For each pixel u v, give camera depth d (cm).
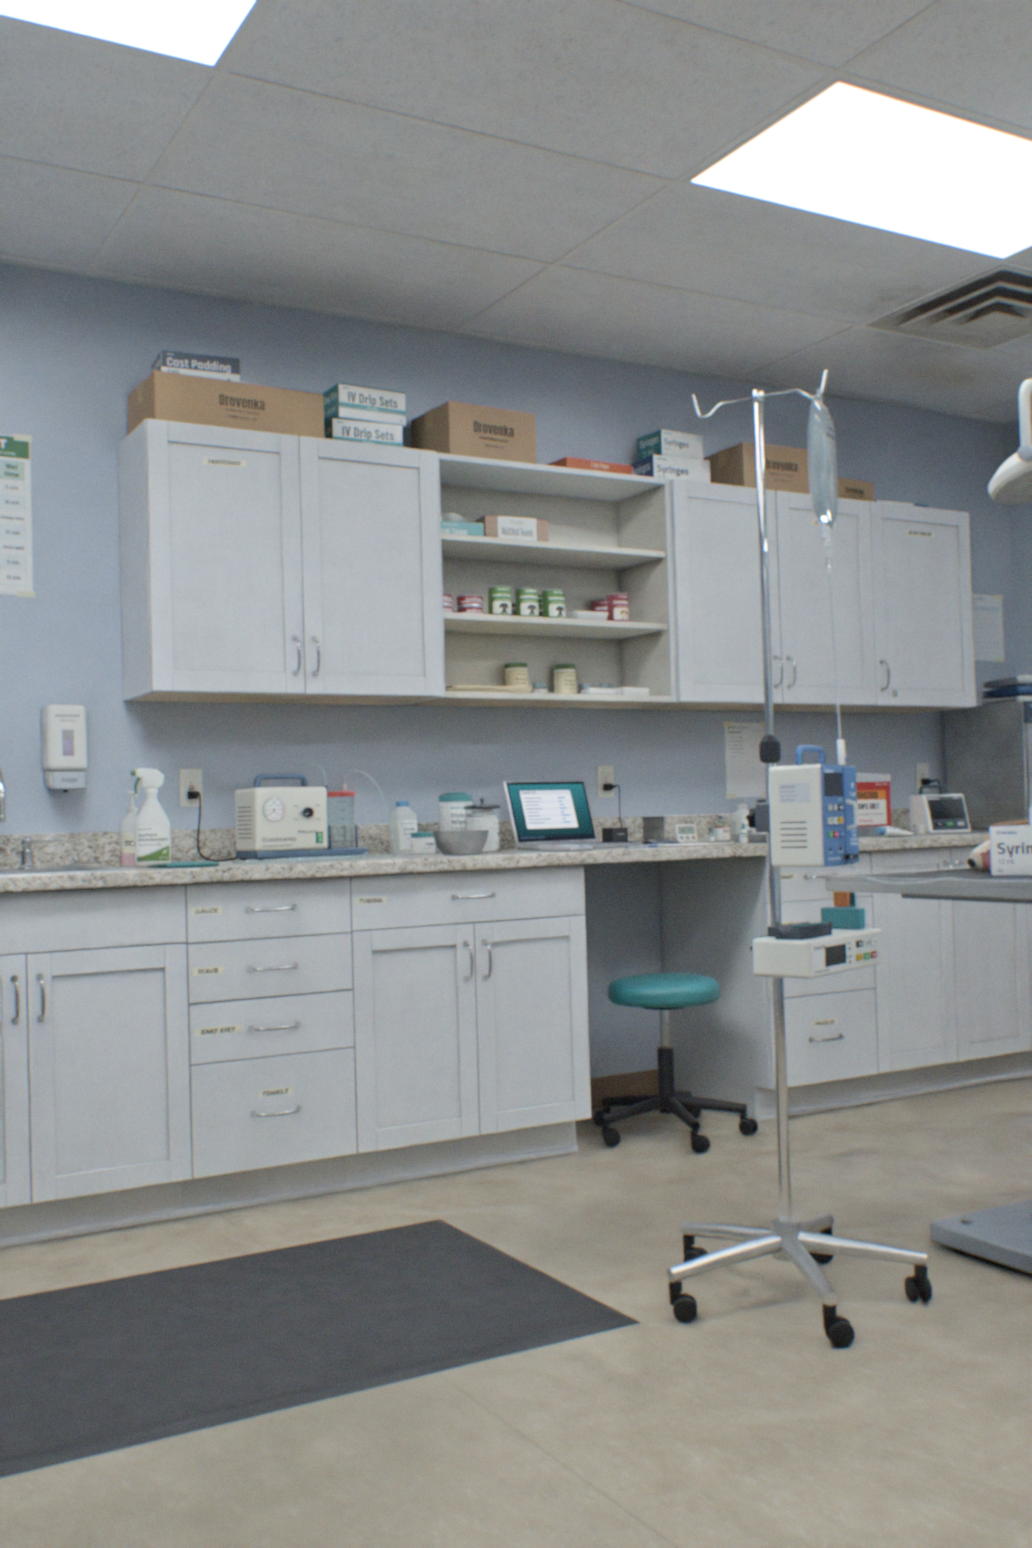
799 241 409.8
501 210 383.1
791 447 516.6
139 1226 363.4
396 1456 227.5
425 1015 399.5
